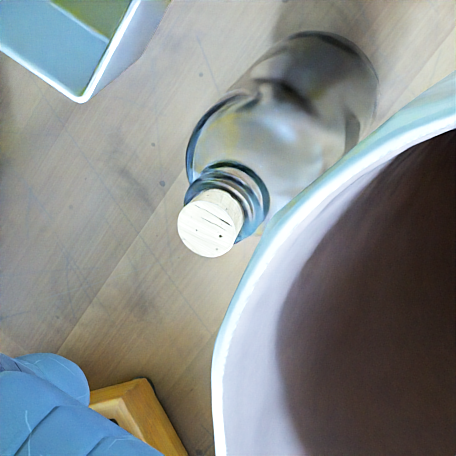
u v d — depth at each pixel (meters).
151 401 0.462
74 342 0.477
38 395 0.139
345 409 0.255
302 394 0.241
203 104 0.412
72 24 0.407
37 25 0.397
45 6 0.407
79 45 0.400
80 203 0.447
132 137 0.427
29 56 0.382
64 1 0.408
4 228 0.464
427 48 0.377
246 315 0.204
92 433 0.136
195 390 0.467
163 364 0.467
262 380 0.224
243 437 0.223
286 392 0.234
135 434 0.437
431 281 0.286
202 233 0.311
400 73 0.384
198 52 0.404
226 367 0.209
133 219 0.442
